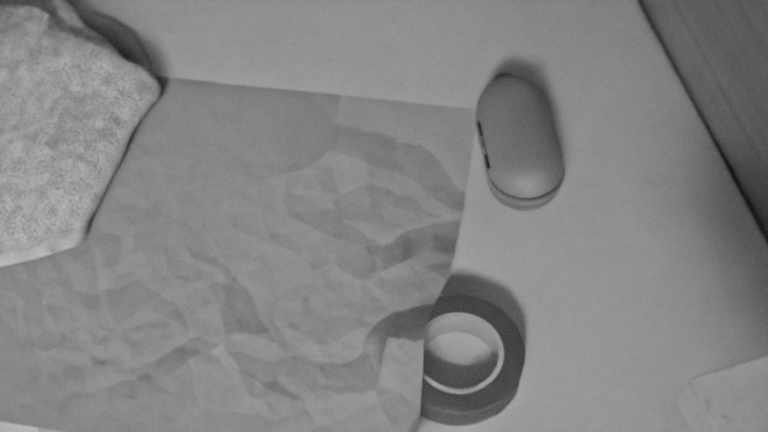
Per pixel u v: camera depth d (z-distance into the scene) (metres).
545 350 0.521
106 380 0.536
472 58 0.592
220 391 0.528
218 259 0.557
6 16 0.568
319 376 0.525
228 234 0.562
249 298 0.546
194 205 0.571
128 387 0.534
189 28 0.619
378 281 0.540
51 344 0.547
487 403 0.493
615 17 0.593
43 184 0.561
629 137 0.563
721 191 0.545
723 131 0.551
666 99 0.569
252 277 0.551
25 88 0.587
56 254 0.568
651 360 0.514
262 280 0.550
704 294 0.524
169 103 0.598
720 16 0.519
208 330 0.542
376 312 0.528
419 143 0.573
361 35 0.605
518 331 0.506
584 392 0.511
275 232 0.560
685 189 0.548
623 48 0.585
